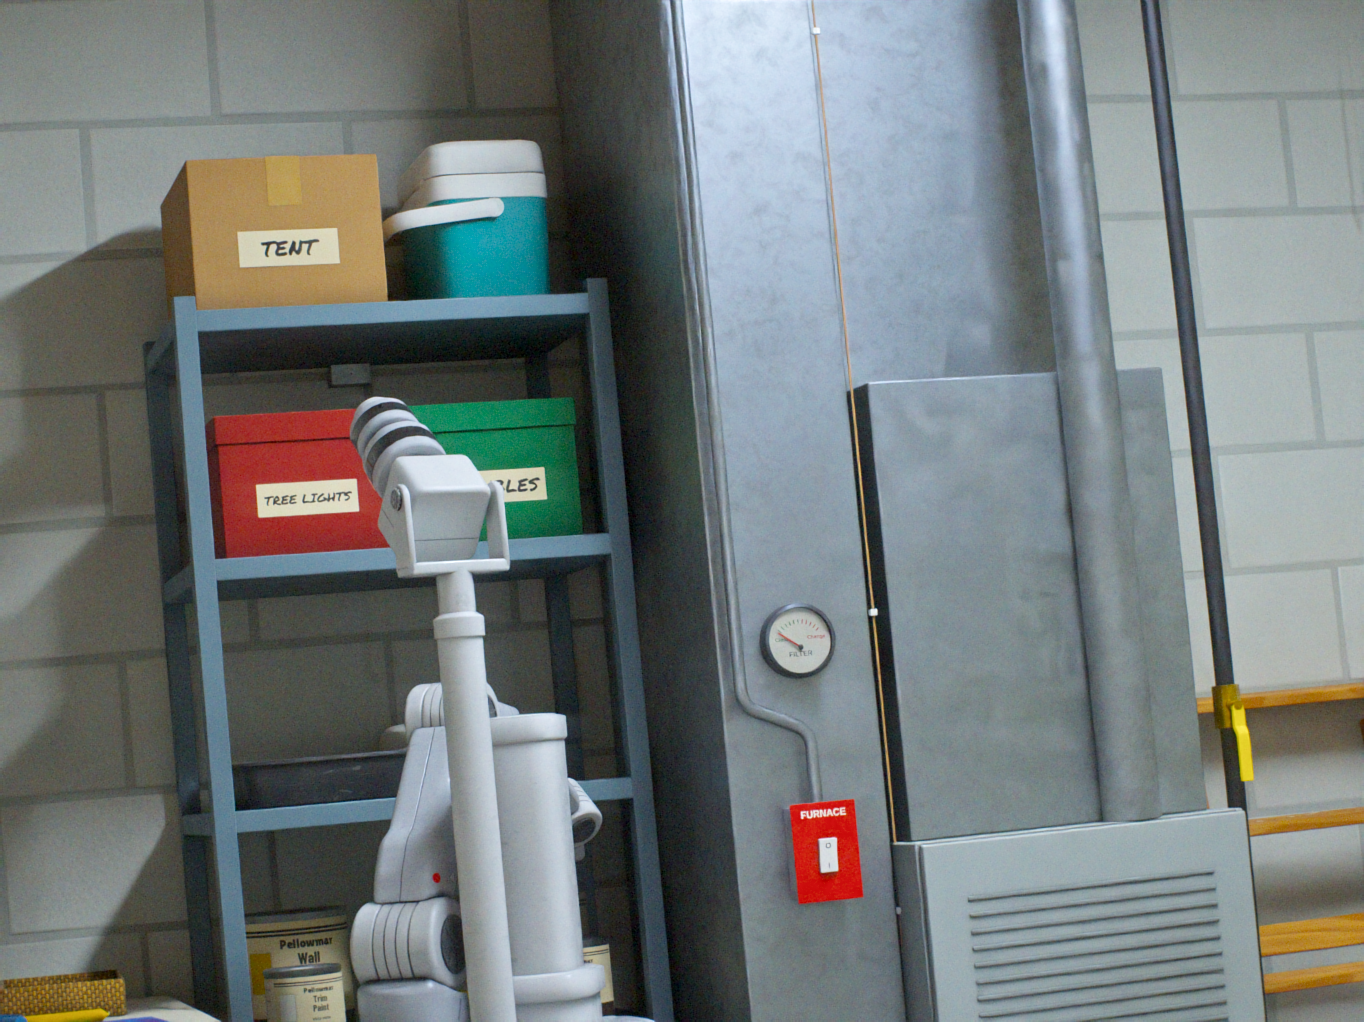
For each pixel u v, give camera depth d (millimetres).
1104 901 3836
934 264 4195
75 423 4260
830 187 3942
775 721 3811
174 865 4230
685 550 3939
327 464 3999
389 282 4413
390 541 3328
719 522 3824
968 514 3930
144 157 4330
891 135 4198
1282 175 4858
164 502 4246
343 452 4007
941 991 3762
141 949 4205
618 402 4214
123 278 4301
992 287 4216
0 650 4194
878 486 3900
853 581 3896
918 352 4173
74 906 4183
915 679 3884
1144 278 4764
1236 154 4837
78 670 4222
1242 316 4806
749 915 3806
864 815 3865
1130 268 4759
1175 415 4752
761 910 3811
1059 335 3955
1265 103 4863
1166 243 4783
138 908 4209
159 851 4226
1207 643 4725
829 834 3798
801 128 3945
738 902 3810
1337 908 4740
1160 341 4760
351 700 4329
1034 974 3797
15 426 4235
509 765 3361
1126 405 4013
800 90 3951
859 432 3952
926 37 4230
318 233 4025
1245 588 4755
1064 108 3960
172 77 4355
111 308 4291
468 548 3349
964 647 3908
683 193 3888
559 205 4501
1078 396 3931
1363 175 4901
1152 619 3989
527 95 4506
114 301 4294
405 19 4465
